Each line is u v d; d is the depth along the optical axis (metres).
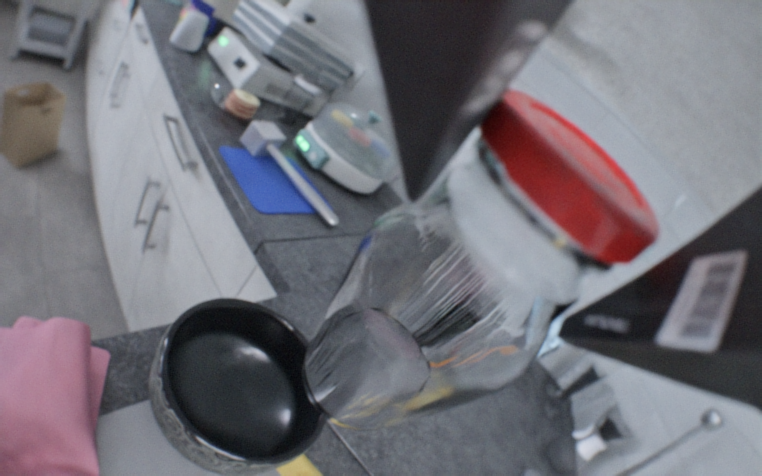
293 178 0.531
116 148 0.819
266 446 0.181
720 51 0.465
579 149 0.053
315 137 0.668
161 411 0.128
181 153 0.546
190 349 0.197
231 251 0.461
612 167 0.061
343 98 1.054
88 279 0.864
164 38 0.635
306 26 0.665
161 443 0.150
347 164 0.666
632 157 0.635
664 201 0.597
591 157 0.054
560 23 0.696
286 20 0.629
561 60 0.710
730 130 0.484
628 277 0.651
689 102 0.540
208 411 0.182
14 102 0.672
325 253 0.471
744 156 0.468
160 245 0.609
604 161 0.060
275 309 0.323
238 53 0.713
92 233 0.988
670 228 0.591
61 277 0.776
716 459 0.219
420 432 0.320
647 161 0.614
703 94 0.515
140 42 0.757
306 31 0.677
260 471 0.139
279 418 0.208
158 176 0.609
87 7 1.184
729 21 0.429
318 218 0.534
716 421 0.193
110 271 0.961
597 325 0.052
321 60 0.768
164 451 0.147
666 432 0.349
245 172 0.472
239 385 0.216
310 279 0.402
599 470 0.407
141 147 0.676
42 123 0.836
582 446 0.399
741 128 0.464
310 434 0.168
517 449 0.402
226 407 0.195
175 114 0.567
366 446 0.262
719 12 0.440
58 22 1.221
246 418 0.198
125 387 0.159
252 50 0.772
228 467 0.128
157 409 0.132
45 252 0.769
